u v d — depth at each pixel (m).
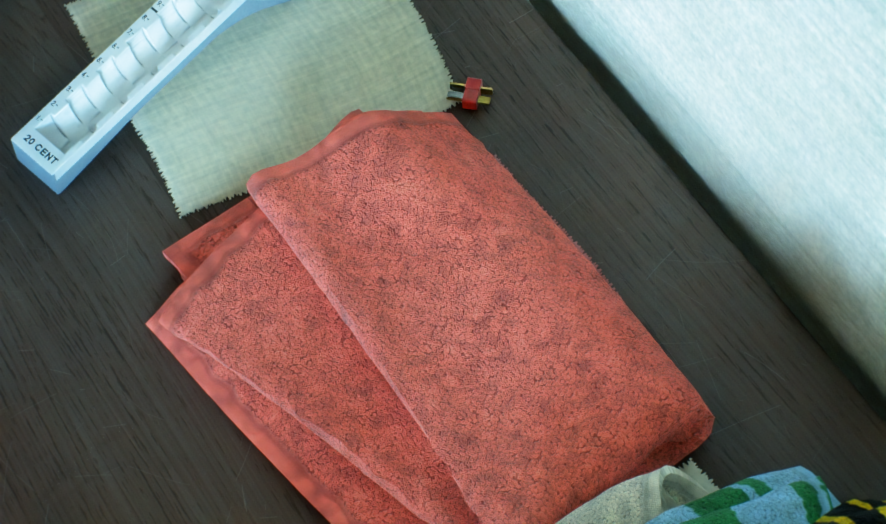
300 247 1.107
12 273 1.150
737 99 1.092
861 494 1.060
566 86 1.200
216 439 1.092
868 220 1.030
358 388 1.075
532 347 1.074
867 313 1.076
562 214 1.155
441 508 1.033
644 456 1.043
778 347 1.106
